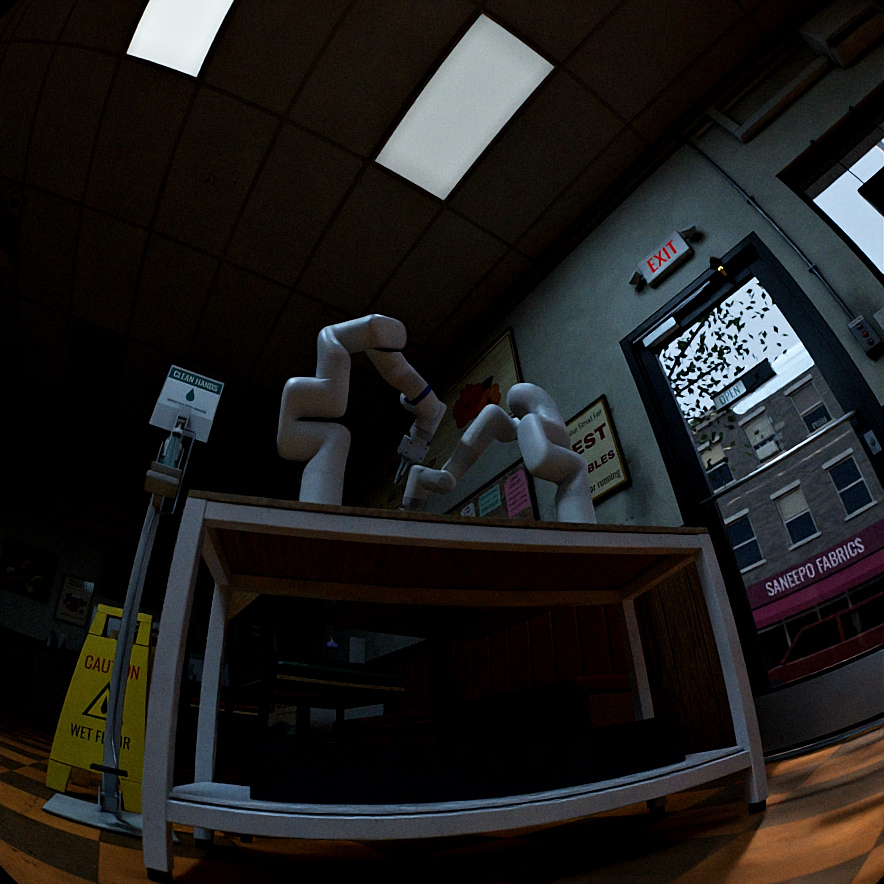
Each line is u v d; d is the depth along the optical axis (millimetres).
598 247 2968
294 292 3627
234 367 4234
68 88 1962
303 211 3071
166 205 2872
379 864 721
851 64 1421
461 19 2101
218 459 5406
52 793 714
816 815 458
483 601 1159
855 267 1477
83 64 1864
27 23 1292
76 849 393
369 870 672
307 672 1136
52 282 3184
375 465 4874
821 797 545
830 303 1565
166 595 656
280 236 3212
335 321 3901
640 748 755
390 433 4837
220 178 2783
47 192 2536
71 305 3407
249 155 2685
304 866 666
